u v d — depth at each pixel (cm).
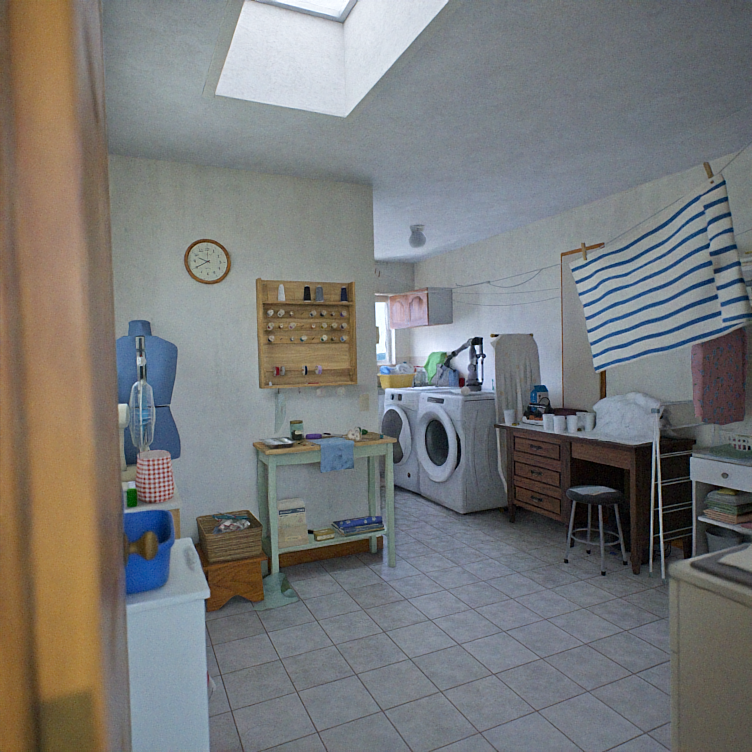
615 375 392.0
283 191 330.2
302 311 334.9
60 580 31.9
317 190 339.3
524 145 292.2
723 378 288.9
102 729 33.0
